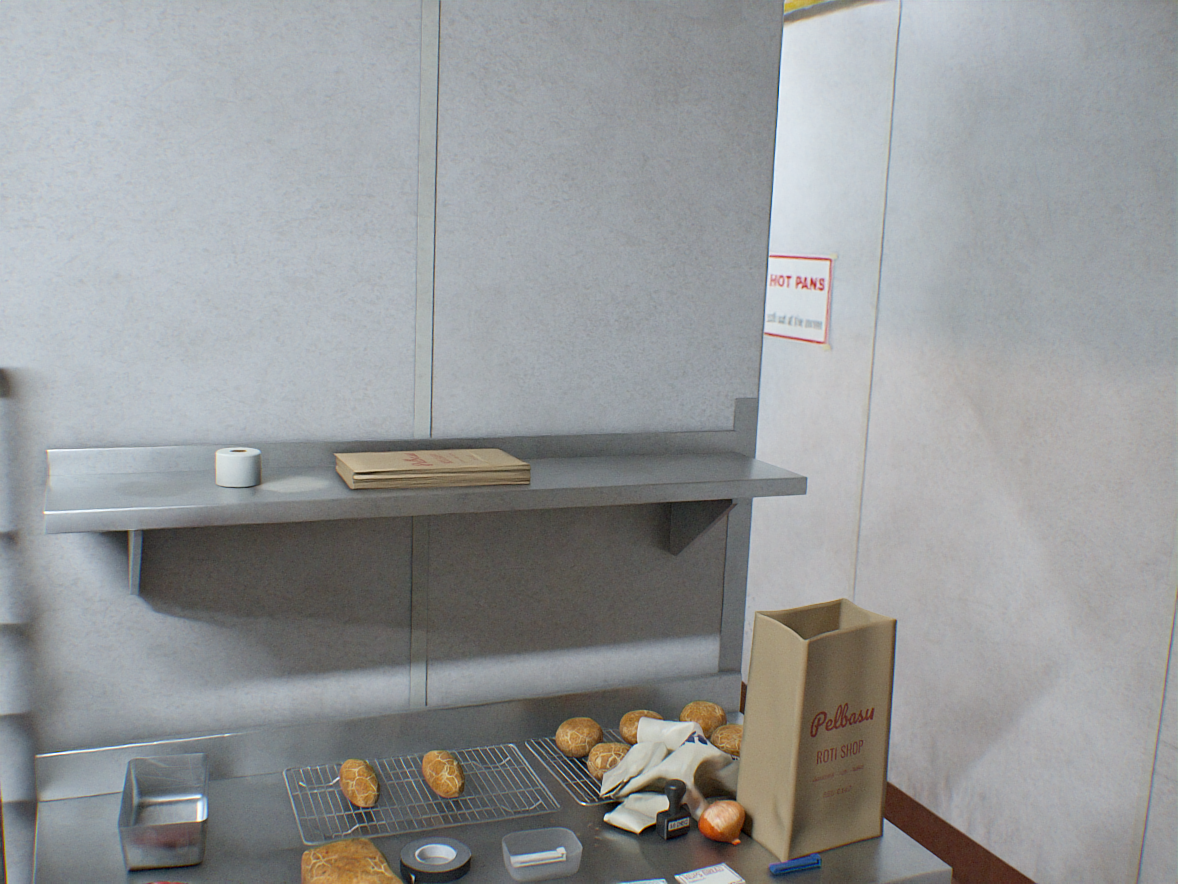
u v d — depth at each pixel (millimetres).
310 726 2007
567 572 2189
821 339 3994
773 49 2168
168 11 1763
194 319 1855
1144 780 2805
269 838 1779
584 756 2060
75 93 1733
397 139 1930
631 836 1835
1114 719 2889
